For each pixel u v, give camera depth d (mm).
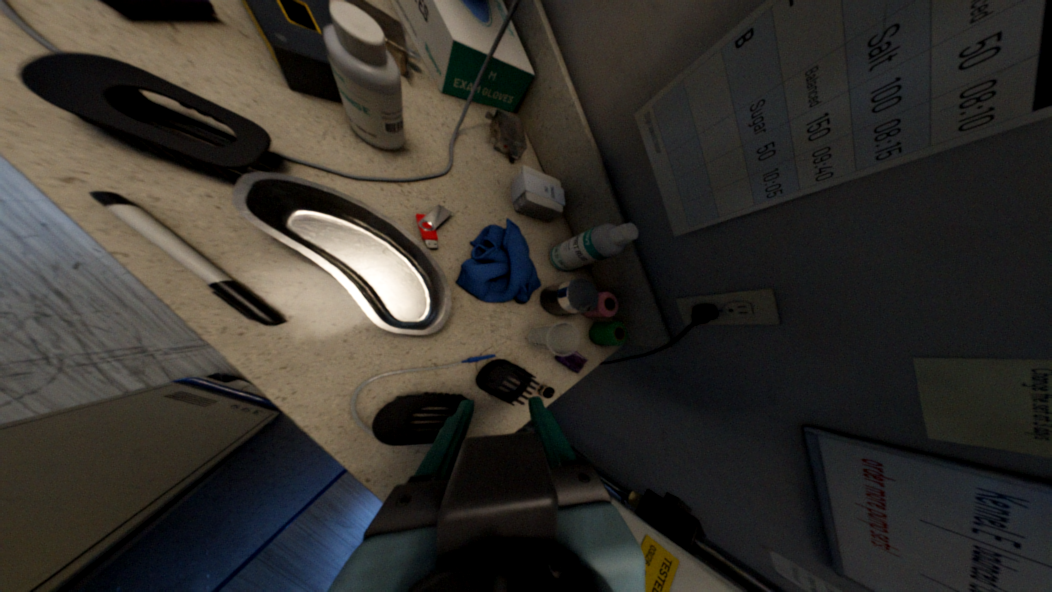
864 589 407
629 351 505
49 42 131
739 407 390
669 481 712
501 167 324
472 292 268
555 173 362
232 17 178
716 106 220
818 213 215
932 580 321
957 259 180
